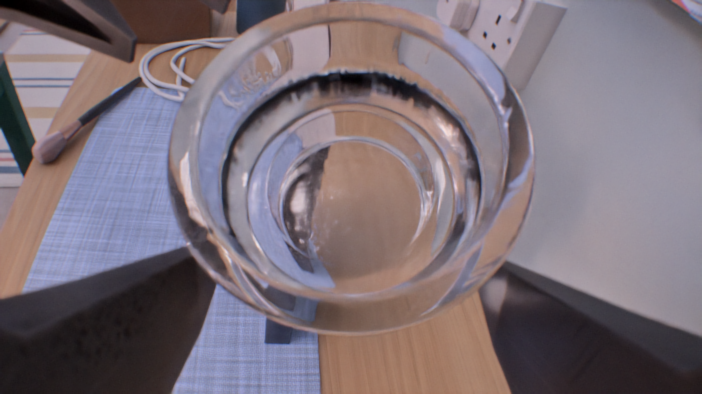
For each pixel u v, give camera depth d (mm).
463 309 377
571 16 325
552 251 352
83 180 390
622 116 279
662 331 54
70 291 56
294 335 331
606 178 294
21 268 318
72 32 97
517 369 78
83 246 344
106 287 59
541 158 368
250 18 588
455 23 419
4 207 1182
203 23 566
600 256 299
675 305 234
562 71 339
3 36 1781
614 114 286
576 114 324
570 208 331
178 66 545
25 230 342
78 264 332
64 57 1734
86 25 98
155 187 402
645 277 258
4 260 319
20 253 327
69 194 376
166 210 387
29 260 325
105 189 388
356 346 336
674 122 238
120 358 59
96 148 421
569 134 333
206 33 579
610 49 287
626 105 275
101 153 417
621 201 280
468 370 338
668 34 238
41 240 340
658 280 248
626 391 50
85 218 363
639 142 265
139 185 400
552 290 71
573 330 62
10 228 340
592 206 308
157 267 71
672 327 55
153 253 354
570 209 331
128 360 61
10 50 1708
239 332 323
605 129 295
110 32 93
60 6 97
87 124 443
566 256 335
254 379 301
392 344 343
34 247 334
